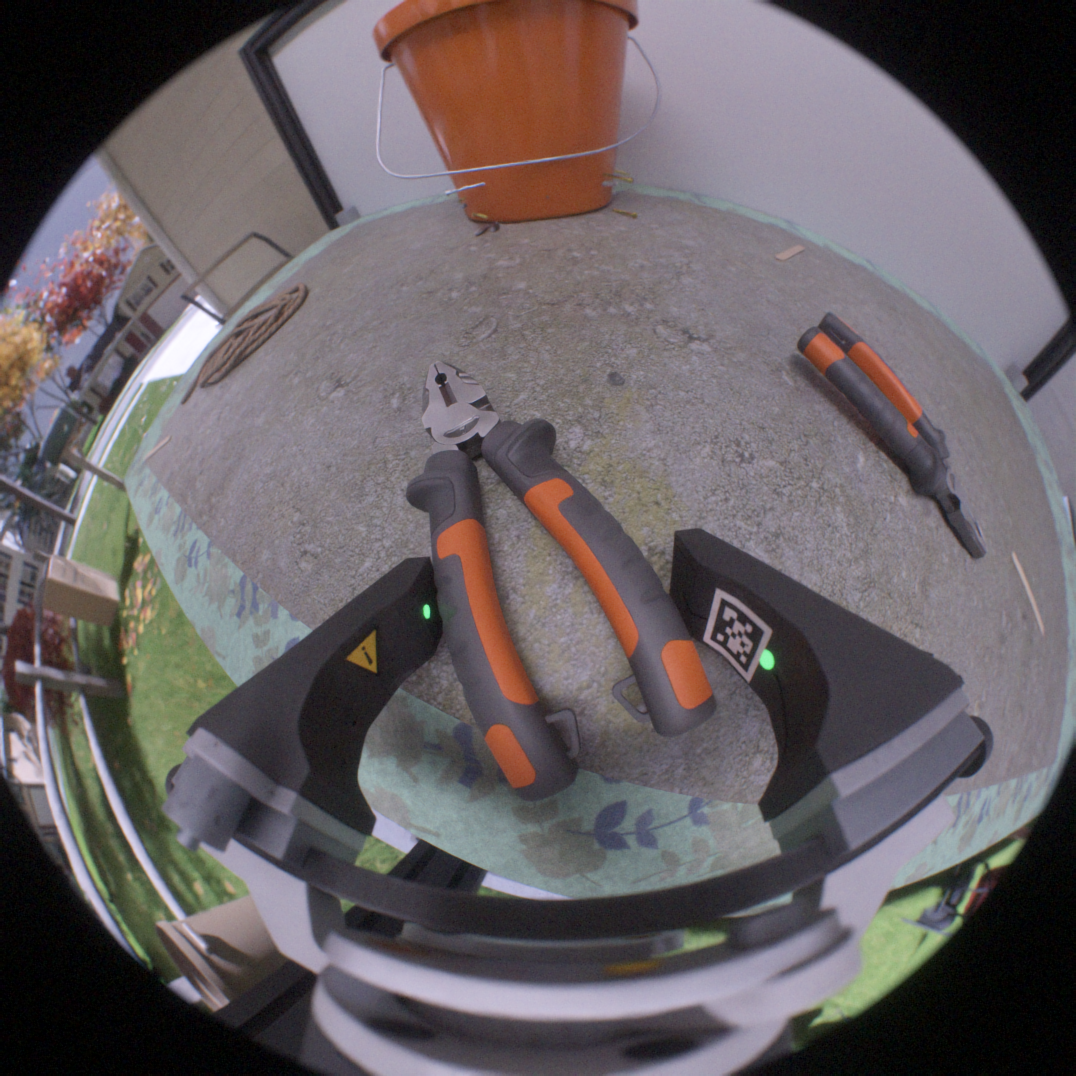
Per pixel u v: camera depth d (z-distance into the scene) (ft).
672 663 0.246
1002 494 0.249
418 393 0.524
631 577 0.283
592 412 0.456
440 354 0.556
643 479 0.408
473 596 0.304
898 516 0.323
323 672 0.193
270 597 0.431
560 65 0.238
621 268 0.609
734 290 0.548
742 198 0.823
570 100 0.357
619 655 0.340
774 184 0.659
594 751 0.305
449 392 0.455
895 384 0.329
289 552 0.451
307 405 0.580
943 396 0.376
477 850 0.273
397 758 0.327
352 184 1.186
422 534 0.424
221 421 0.669
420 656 0.295
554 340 0.526
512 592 0.381
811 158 0.417
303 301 0.873
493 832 0.282
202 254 2.336
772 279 0.567
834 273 0.593
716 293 0.546
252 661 0.395
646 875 0.235
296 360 0.677
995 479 0.267
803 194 0.615
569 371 0.492
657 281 0.576
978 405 0.340
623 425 0.441
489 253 0.721
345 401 0.555
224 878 1.640
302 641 0.218
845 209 0.536
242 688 0.166
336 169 1.040
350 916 0.261
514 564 0.393
